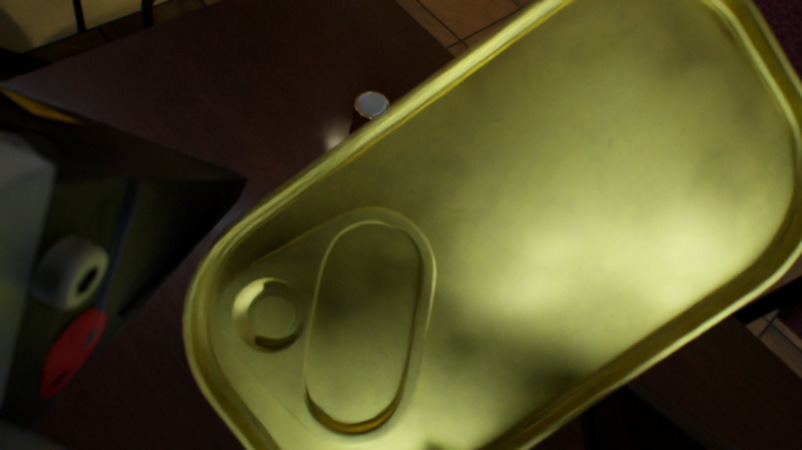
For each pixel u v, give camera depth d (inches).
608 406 3.84
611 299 3.34
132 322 16.19
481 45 3.00
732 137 3.23
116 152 2.43
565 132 3.19
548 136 3.19
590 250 3.29
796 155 3.27
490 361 3.36
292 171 19.63
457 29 68.31
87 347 2.49
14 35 56.83
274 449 3.40
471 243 3.26
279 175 19.46
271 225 3.21
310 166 3.06
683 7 3.12
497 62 3.13
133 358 15.71
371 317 3.31
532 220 3.26
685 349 18.72
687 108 3.20
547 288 3.31
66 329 2.19
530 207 3.25
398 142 3.17
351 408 3.38
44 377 2.23
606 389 3.28
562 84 3.16
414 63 23.23
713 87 3.19
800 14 23.30
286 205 3.21
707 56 3.16
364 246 3.25
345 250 3.25
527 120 3.18
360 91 21.98
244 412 3.36
